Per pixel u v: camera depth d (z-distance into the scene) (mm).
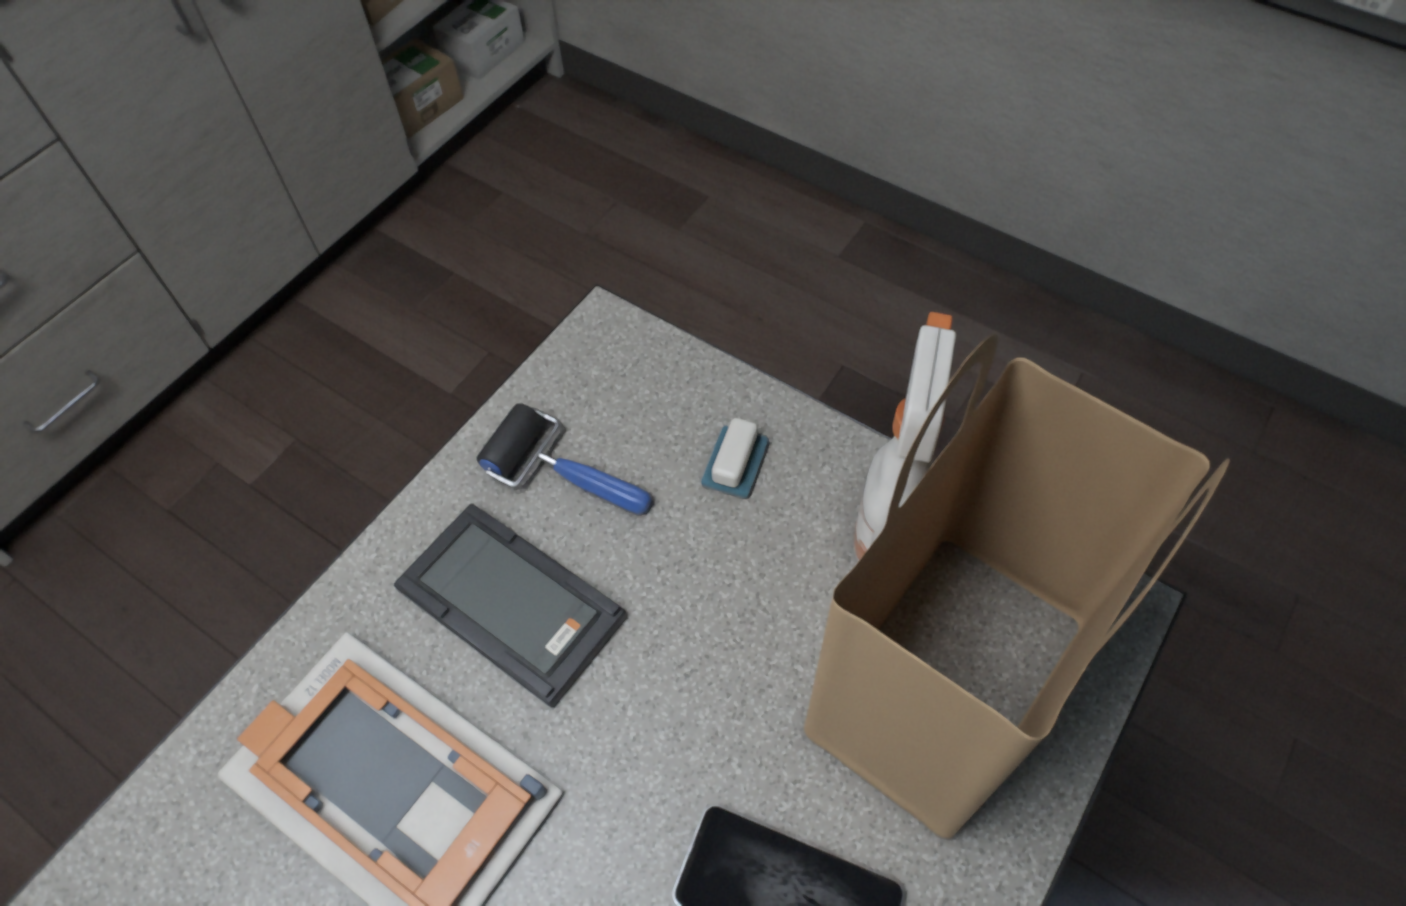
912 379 658
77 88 1544
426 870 698
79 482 1964
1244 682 1700
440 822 717
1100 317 2127
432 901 677
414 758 740
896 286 2186
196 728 768
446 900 677
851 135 2179
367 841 711
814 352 2095
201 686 1736
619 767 745
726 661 787
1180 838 1569
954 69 1907
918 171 2143
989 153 2002
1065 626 796
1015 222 2091
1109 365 2060
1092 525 701
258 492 1943
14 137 1500
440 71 2284
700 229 2290
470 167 2416
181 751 758
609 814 727
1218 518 1867
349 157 2081
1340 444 1947
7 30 1423
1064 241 2053
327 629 809
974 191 2094
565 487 875
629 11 2298
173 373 1960
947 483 681
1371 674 1702
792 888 689
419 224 2318
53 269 1650
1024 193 2023
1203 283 1932
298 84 1887
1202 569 1813
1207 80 1643
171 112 1695
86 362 1785
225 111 1782
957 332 2114
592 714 767
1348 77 1516
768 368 2075
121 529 1906
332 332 2152
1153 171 1820
